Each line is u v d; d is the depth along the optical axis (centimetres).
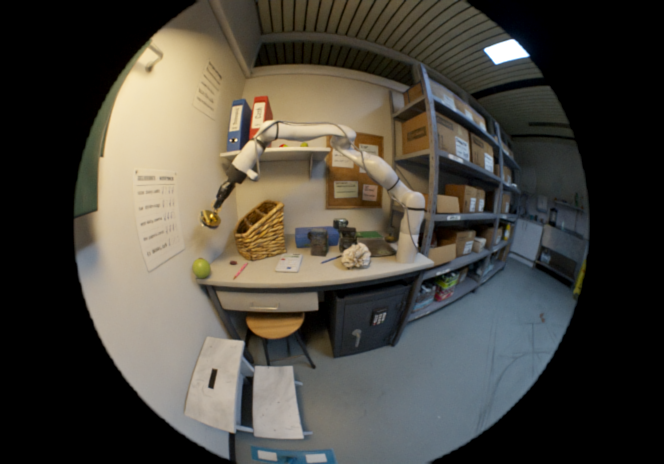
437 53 64.0
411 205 58.1
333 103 91.8
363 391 51.2
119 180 10.4
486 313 82.5
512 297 81.5
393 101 97.9
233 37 27.7
